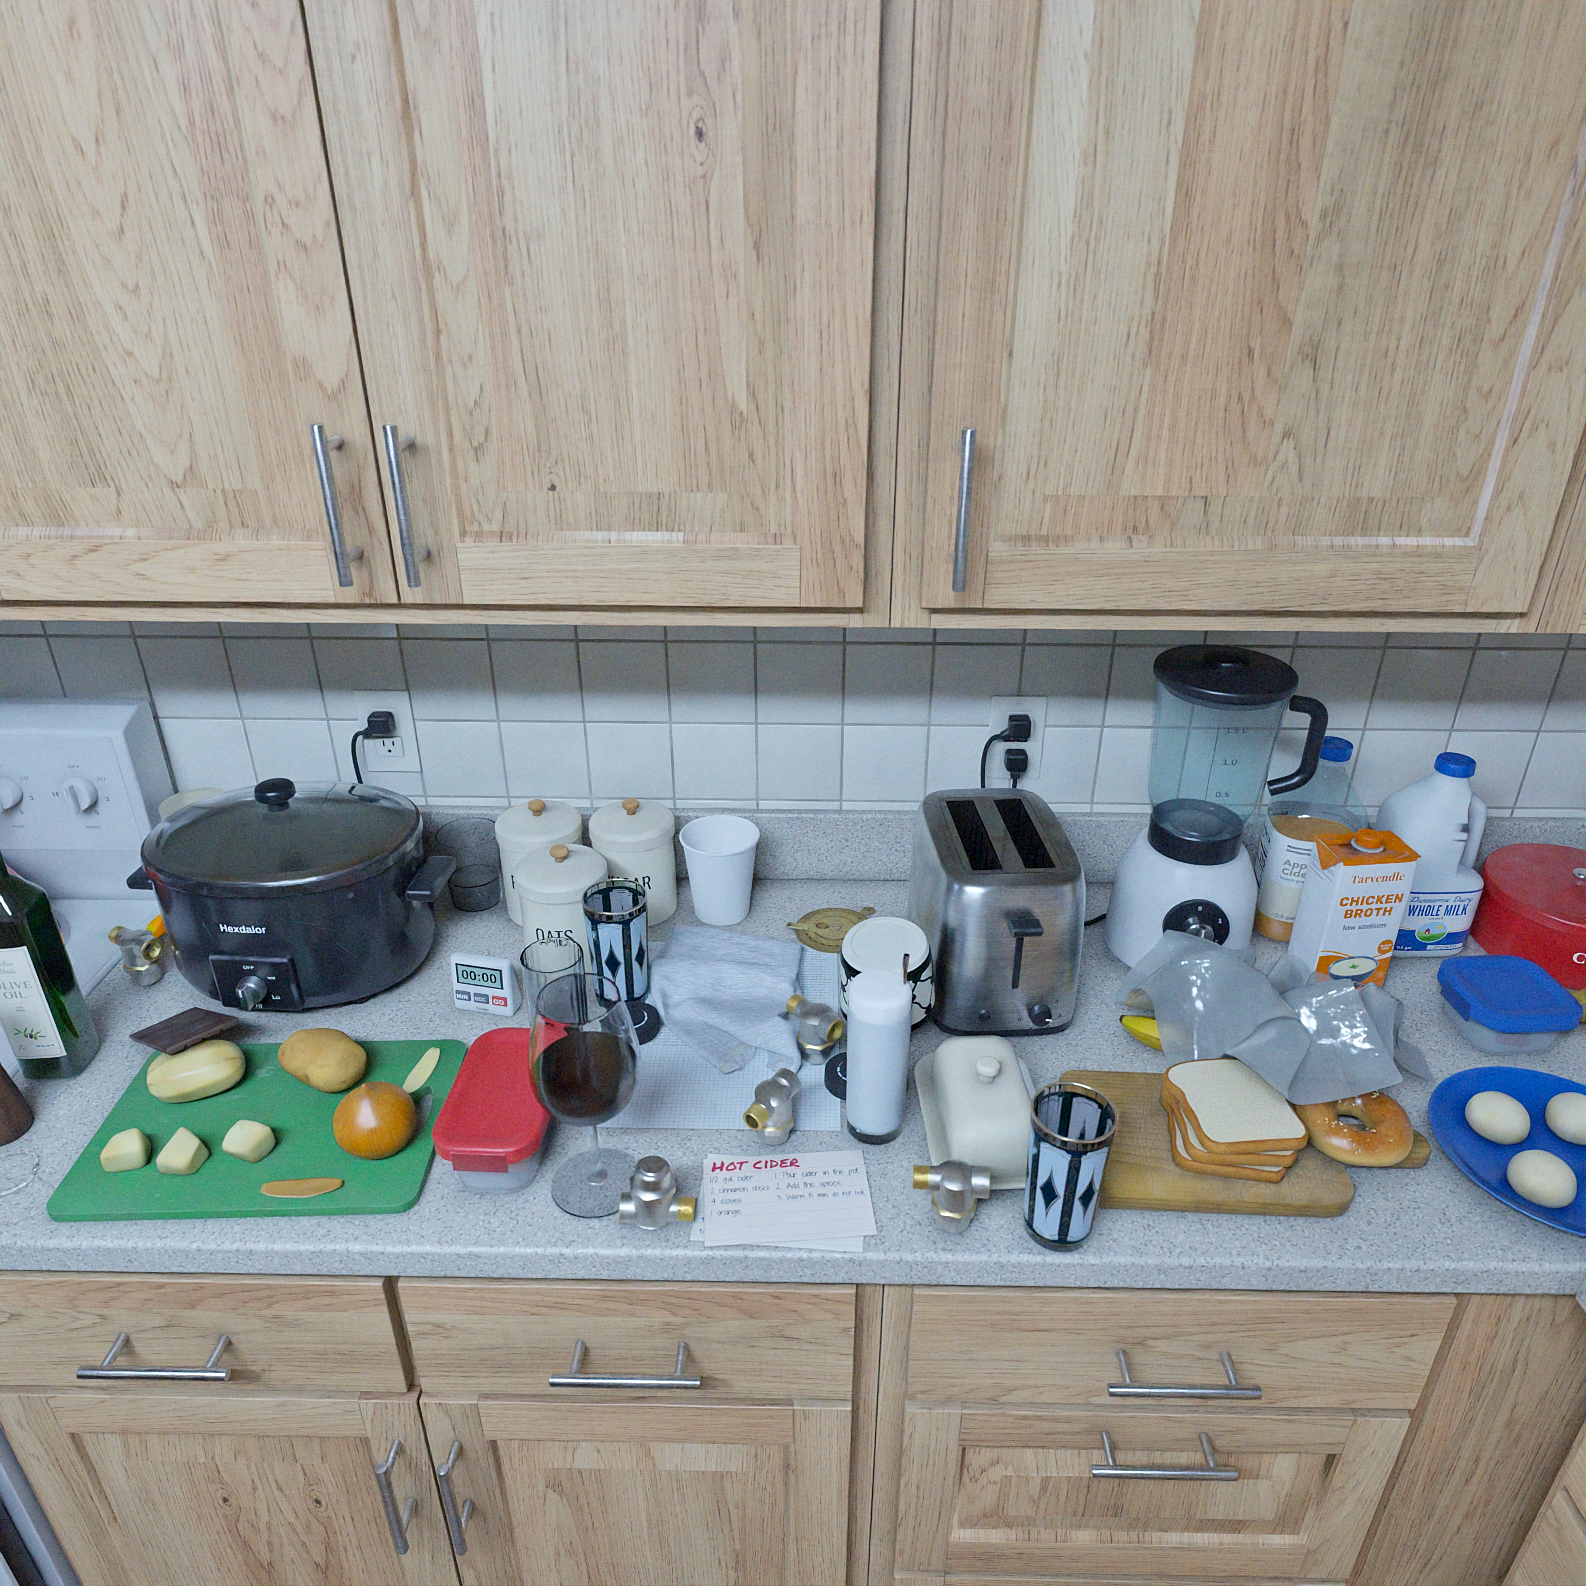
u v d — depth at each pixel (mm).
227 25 848
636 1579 1258
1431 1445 1158
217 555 1034
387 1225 1023
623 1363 1089
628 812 1412
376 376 960
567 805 1444
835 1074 1174
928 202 911
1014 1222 1028
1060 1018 1243
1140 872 1319
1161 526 1015
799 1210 1037
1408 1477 1183
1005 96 860
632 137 878
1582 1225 1013
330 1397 1125
